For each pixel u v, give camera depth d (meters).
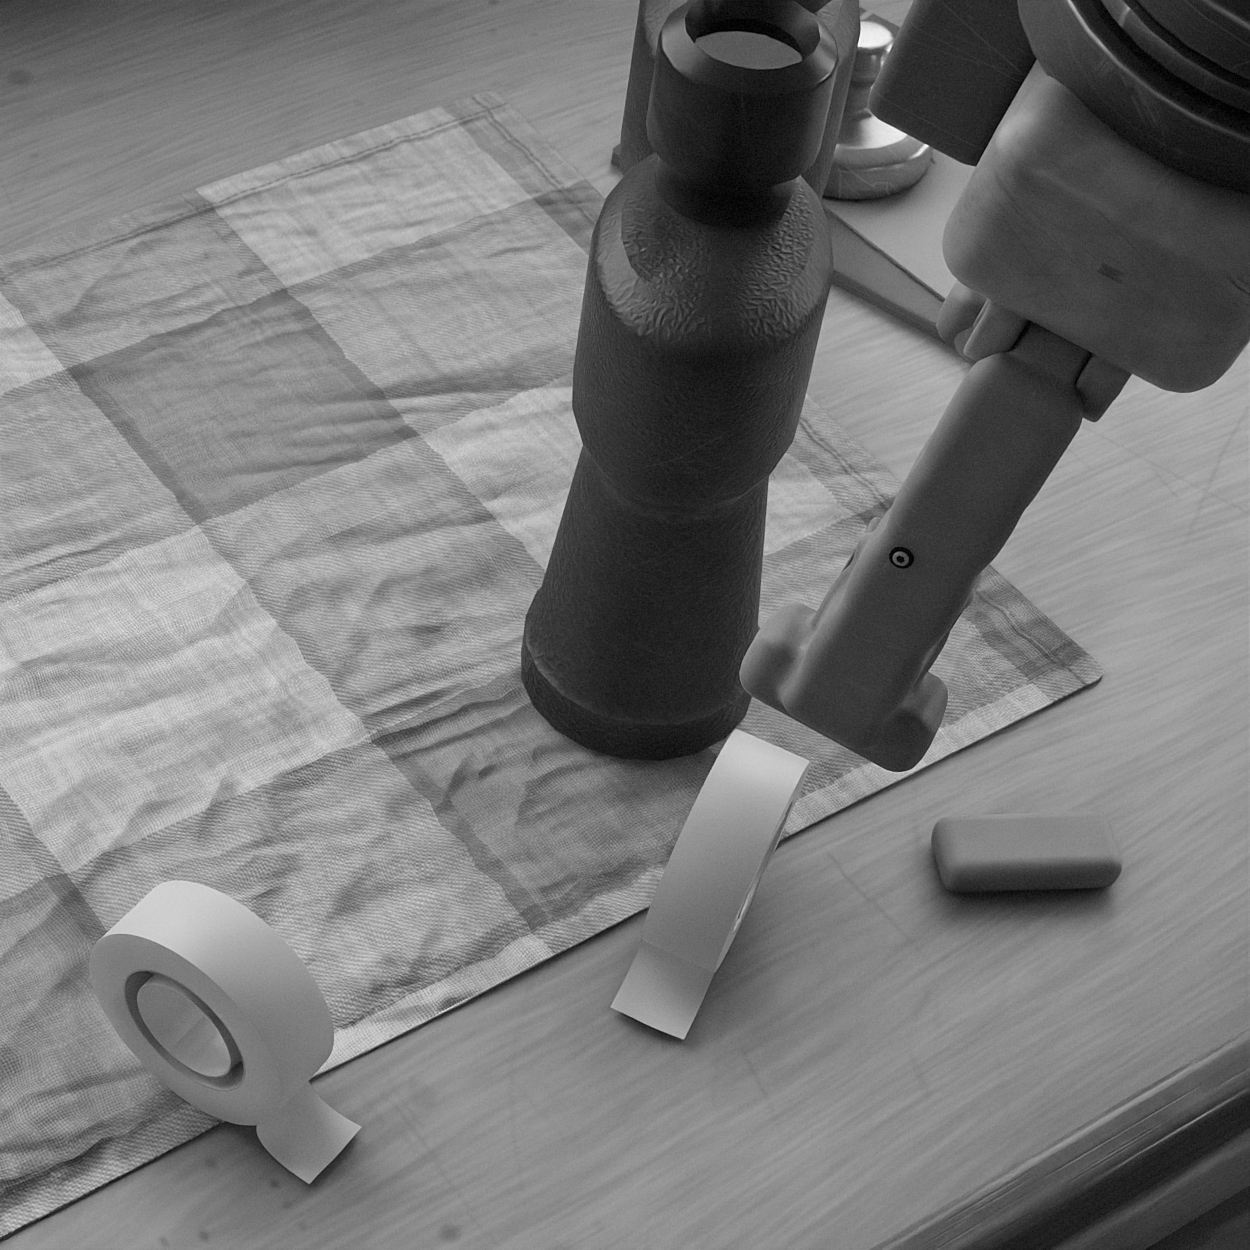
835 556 0.753
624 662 0.676
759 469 0.637
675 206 0.624
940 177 0.859
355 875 0.670
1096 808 0.700
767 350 0.605
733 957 0.662
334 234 0.832
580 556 0.666
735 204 0.617
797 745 0.706
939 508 0.442
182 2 0.907
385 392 0.786
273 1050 0.585
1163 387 0.414
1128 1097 0.613
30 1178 0.609
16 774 0.685
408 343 0.801
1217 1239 0.688
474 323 0.809
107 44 0.889
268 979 0.586
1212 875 0.688
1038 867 0.673
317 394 0.784
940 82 0.426
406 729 0.702
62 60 0.882
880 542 0.455
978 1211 0.589
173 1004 0.617
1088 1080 0.645
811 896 0.676
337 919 0.661
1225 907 0.681
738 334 0.602
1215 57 0.380
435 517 0.754
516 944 0.659
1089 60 0.392
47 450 0.762
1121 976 0.665
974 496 0.438
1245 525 0.772
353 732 0.701
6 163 0.846
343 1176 0.615
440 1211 0.611
